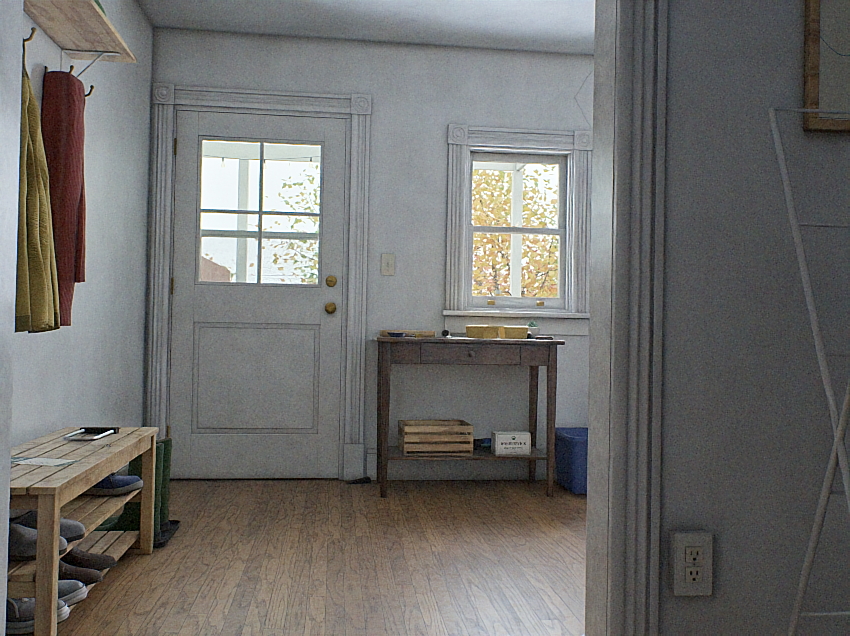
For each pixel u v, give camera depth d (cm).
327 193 437.8
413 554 296.0
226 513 354.2
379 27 421.1
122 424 382.8
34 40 262.8
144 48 410.2
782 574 160.2
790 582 160.4
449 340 394.5
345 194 438.9
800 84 162.3
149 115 423.9
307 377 435.5
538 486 428.6
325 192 437.7
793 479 160.8
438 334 444.0
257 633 217.8
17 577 187.1
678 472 157.9
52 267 244.9
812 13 160.6
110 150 352.7
